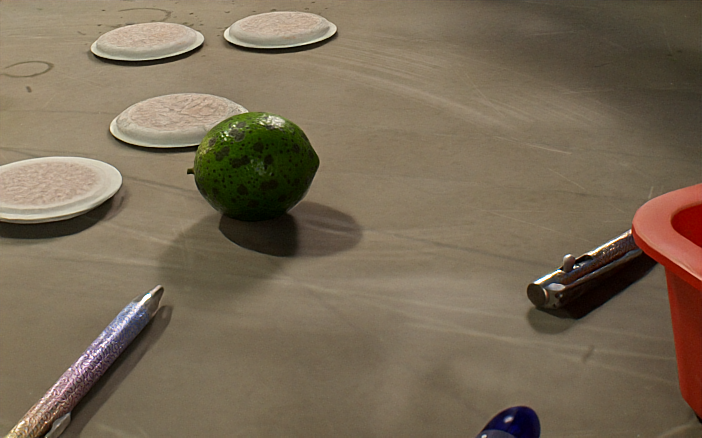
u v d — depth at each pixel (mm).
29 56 702
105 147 549
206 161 449
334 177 500
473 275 406
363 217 459
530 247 423
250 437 319
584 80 600
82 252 441
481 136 534
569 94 581
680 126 527
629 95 573
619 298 380
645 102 561
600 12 722
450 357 354
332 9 767
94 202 472
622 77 600
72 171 502
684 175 473
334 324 379
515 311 379
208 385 347
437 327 373
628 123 536
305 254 431
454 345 361
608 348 350
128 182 506
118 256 437
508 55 649
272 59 669
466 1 767
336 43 692
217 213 471
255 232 452
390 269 415
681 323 300
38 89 639
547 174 487
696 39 654
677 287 298
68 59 691
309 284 408
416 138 538
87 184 487
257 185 440
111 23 765
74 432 324
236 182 441
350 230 448
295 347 367
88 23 769
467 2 764
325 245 437
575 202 458
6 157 542
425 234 440
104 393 345
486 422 318
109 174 501
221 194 445
